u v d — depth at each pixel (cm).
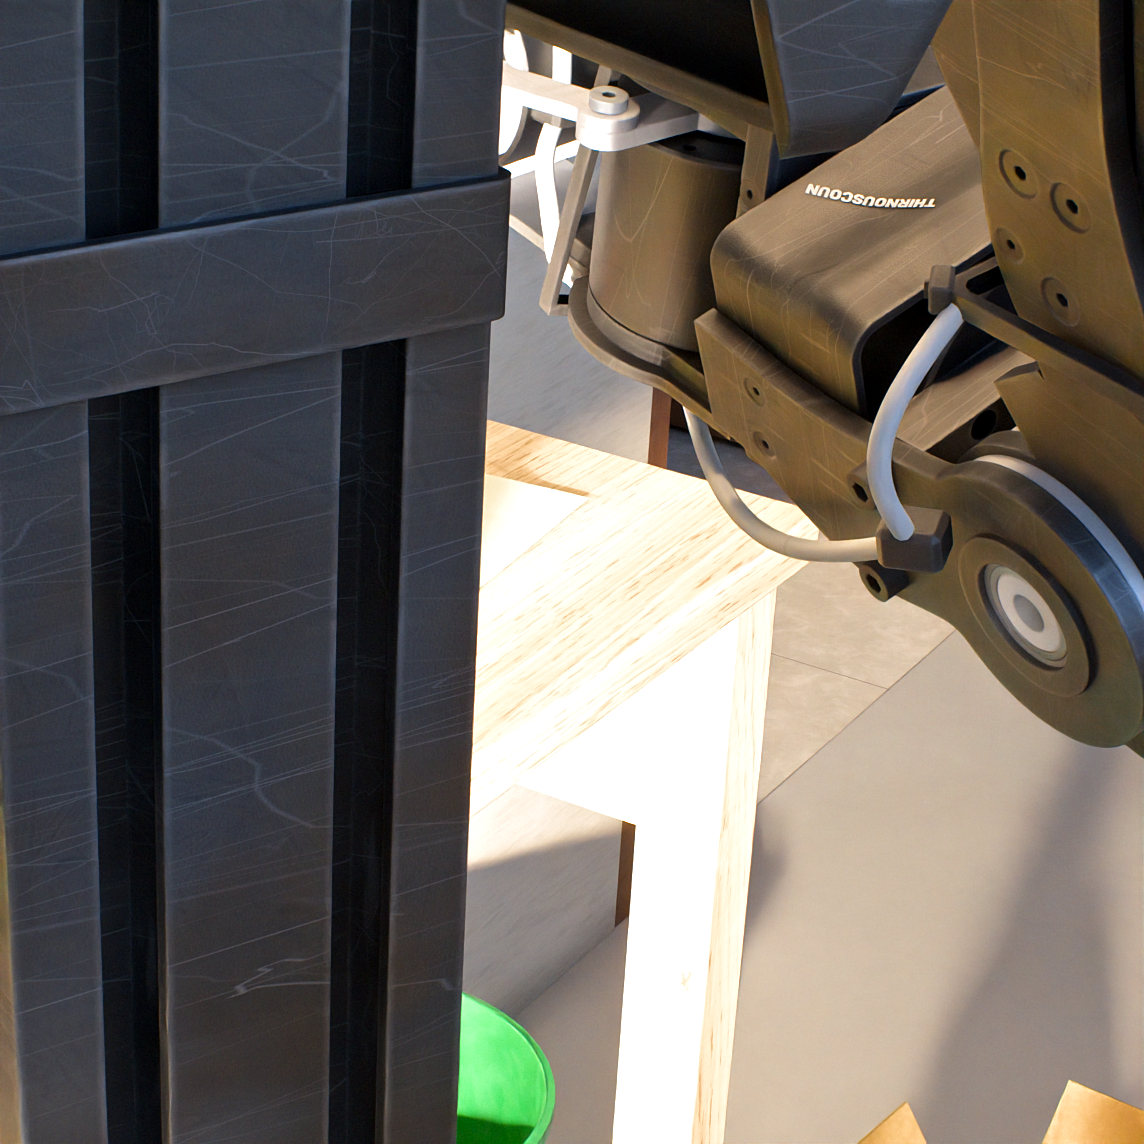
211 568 30.0
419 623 32.0
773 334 53.6
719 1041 110.6
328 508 30.6
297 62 28.2
